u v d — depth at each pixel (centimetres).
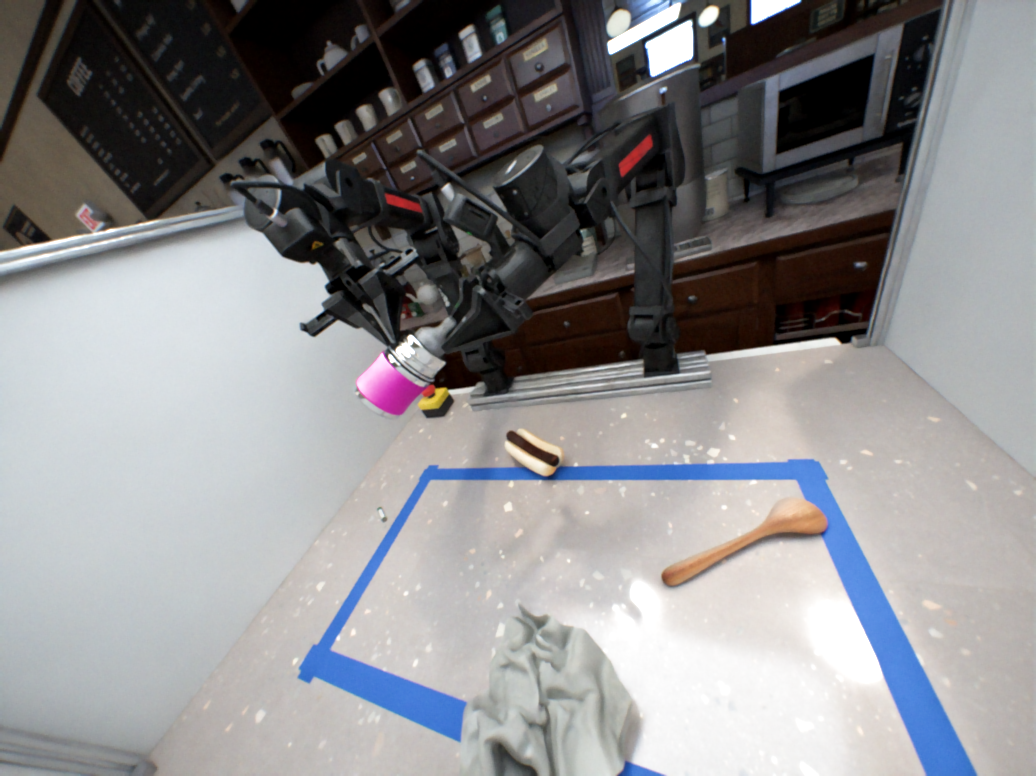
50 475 39.2
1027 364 33.6
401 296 41.4
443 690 37.9
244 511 56.6
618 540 45.1
